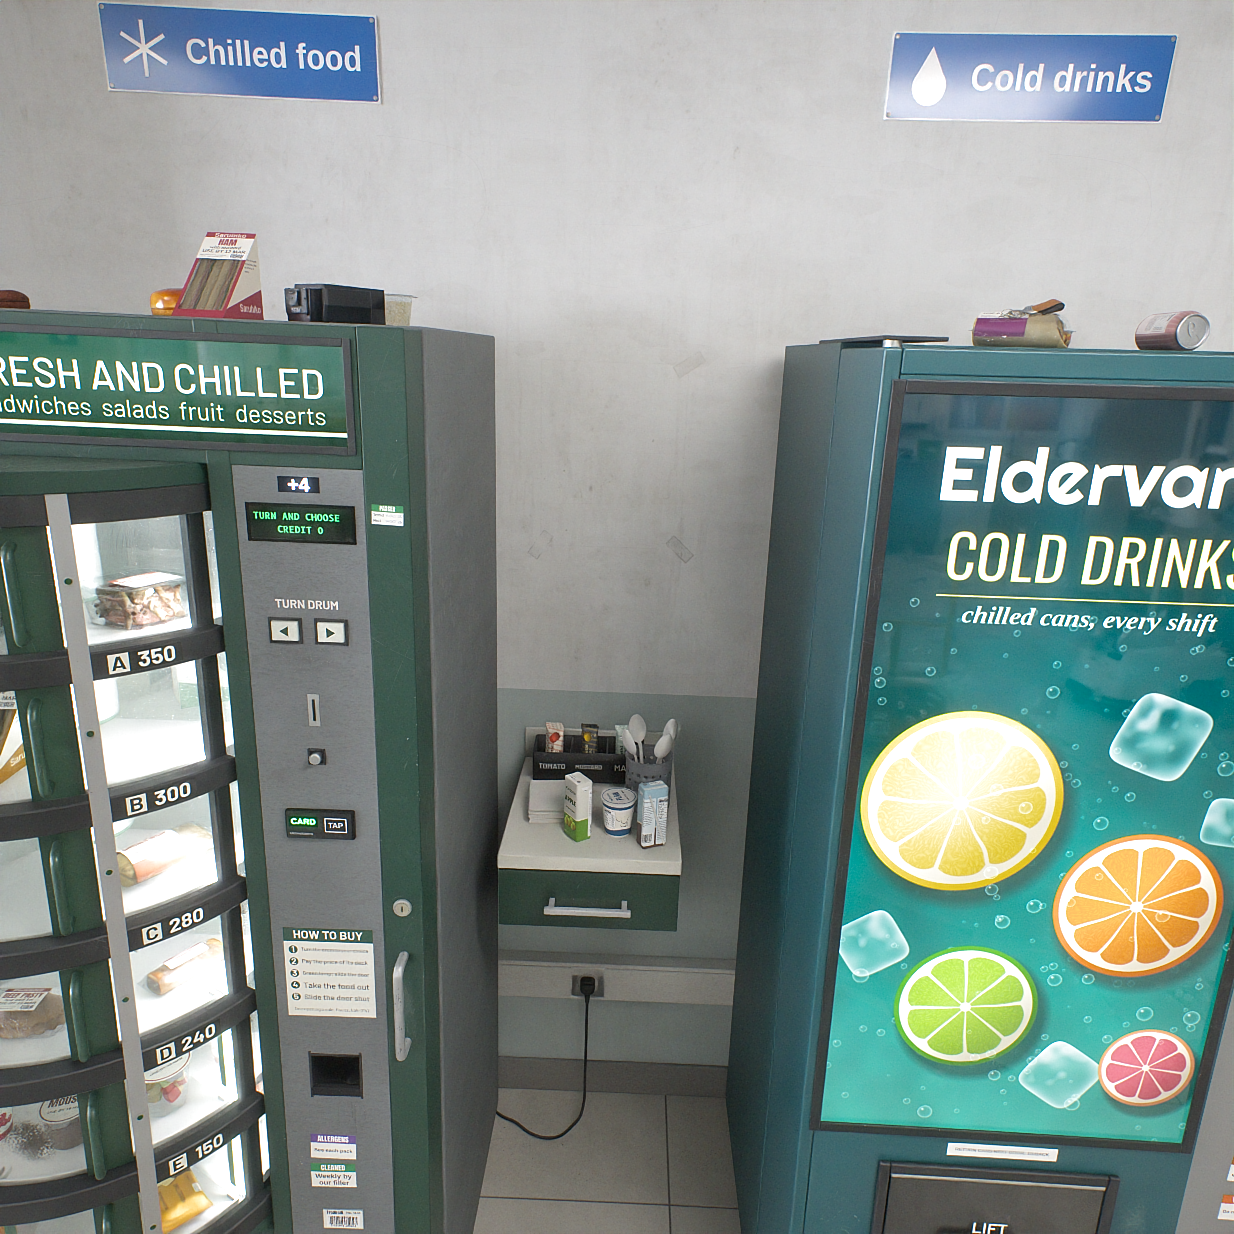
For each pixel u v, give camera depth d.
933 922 1.258
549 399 1.837
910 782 1.200
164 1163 1.306
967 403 1.061
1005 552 1.110
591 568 1.935
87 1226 1.424
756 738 1.936
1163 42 1.640
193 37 1.670
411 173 1.726
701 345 1.801
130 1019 1.221
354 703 1.215
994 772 1.193
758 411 1.835
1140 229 1.728
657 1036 2.269
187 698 1.439
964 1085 1.333
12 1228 1.313
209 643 1.188
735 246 1.749
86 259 1.783
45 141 1.727
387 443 1.116
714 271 1.762
